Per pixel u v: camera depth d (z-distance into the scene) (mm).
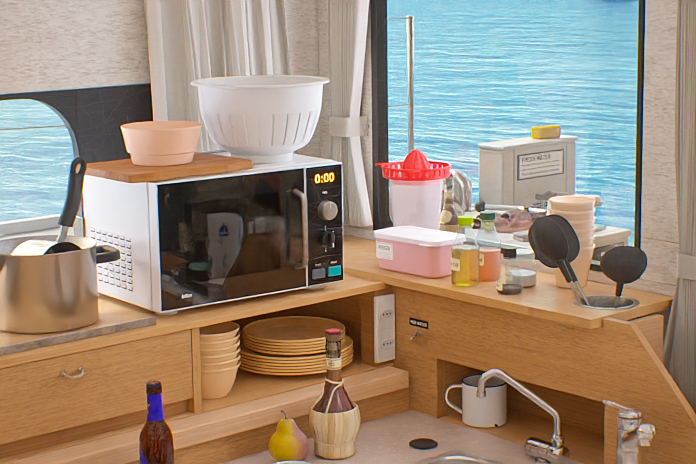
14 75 3097
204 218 2879
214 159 2976
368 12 3479
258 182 2931
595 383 2793
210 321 2858
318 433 2866
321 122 3654
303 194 2966
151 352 2784
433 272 3110
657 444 2701
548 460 2825
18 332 2747
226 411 2879
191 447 2815
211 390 2946
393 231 3219
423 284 3066
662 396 2679
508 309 2895
